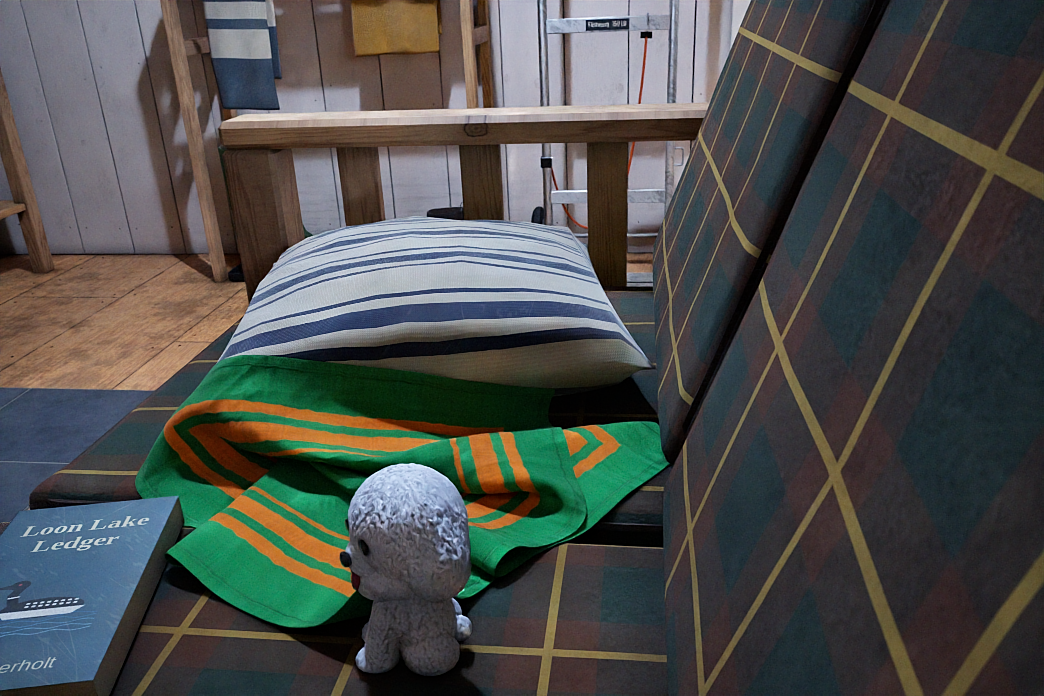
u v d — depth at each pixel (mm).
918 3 360
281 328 711
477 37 2201
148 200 2713
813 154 498
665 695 447
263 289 787
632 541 609
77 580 518
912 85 330
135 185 2698
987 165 248
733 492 383
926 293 261
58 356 2008
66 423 1675
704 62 2341
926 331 253
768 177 537
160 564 555
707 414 483
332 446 657
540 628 498
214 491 657
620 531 610
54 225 2791
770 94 607
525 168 2521
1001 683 170
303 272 784
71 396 1790
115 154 2665
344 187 1107
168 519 577
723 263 580
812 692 250
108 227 2770
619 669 465
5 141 2474
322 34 2440
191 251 2767
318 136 1059
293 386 688
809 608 270
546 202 2348
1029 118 233
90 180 2712
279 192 1101
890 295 287
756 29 766
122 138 2641
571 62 2385
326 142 1061
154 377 1873
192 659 486
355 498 445
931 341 249
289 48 2468
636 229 2551
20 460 1546
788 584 293
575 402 762
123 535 560
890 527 238
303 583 543
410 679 466
